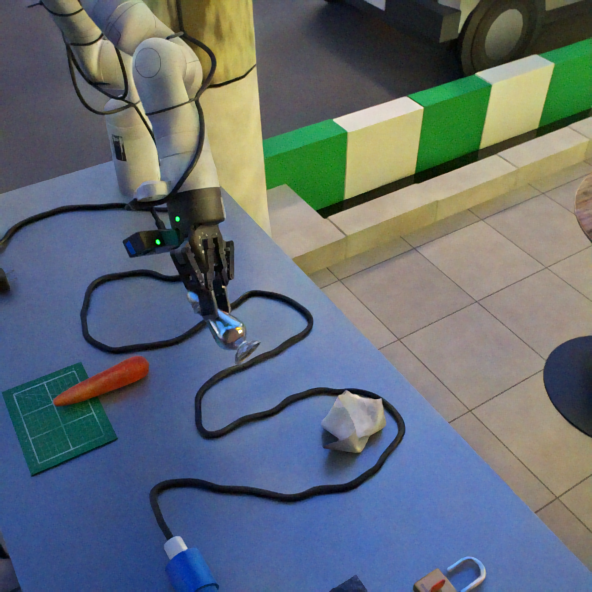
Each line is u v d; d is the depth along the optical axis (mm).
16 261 1405
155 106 929
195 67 961
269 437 1101
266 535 981
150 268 1393
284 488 1036
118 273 1367
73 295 1334
